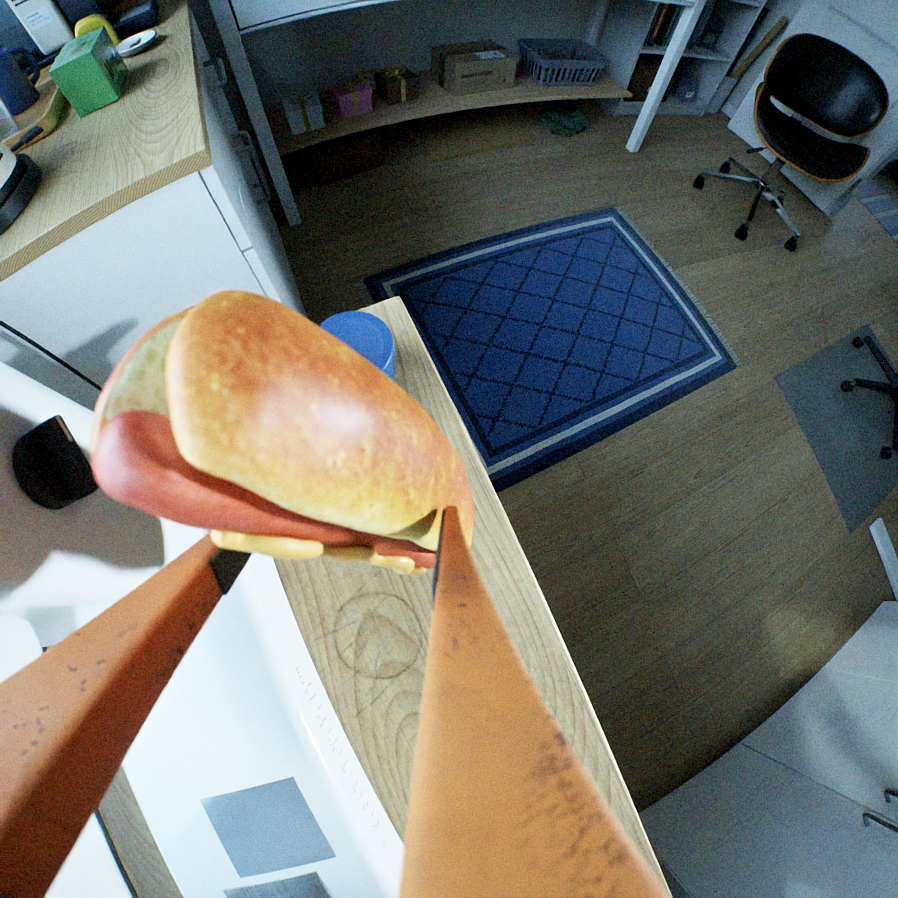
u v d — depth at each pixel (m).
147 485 0.051
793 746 0.694
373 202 1.384
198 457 0.051
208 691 0.221
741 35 1.235
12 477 0.100
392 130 1.536
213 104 0.475
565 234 1.349
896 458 1.150
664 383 1.188
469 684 0.063
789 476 1.118
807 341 1.280
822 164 1.015
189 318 0.056
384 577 0.317
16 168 0.276
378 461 0.084
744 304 1.309
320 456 0.069
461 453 0.346
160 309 0.468
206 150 0.308
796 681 0.931
